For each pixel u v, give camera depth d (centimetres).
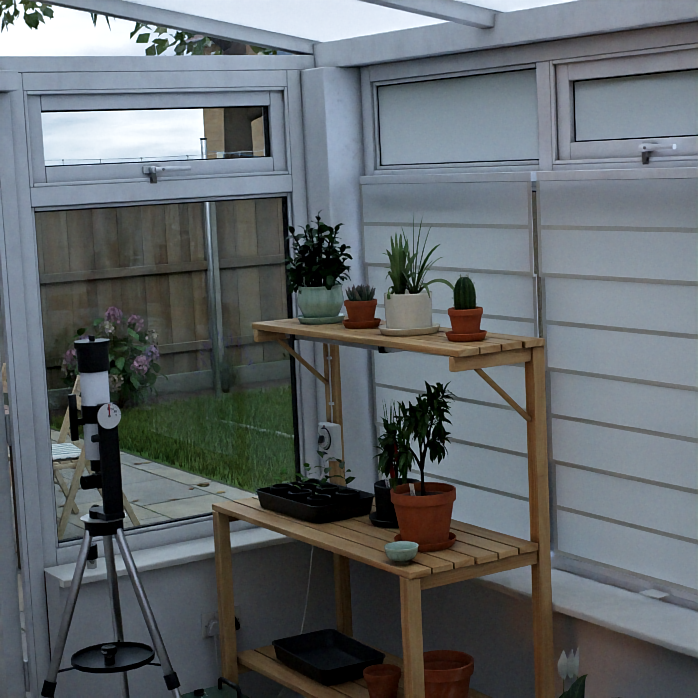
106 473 431.7
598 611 417.0
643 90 414.9
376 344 433.0
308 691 459.4
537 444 419.3
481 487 485.5
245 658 492.7
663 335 407.9
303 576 525.5
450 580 407.8
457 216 476.7
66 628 436.6
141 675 494.8
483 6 442.7
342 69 517.7
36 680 487.6
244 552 512.0
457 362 403.2
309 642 497.7
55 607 481.4
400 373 515.4
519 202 450.8
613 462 431.3
